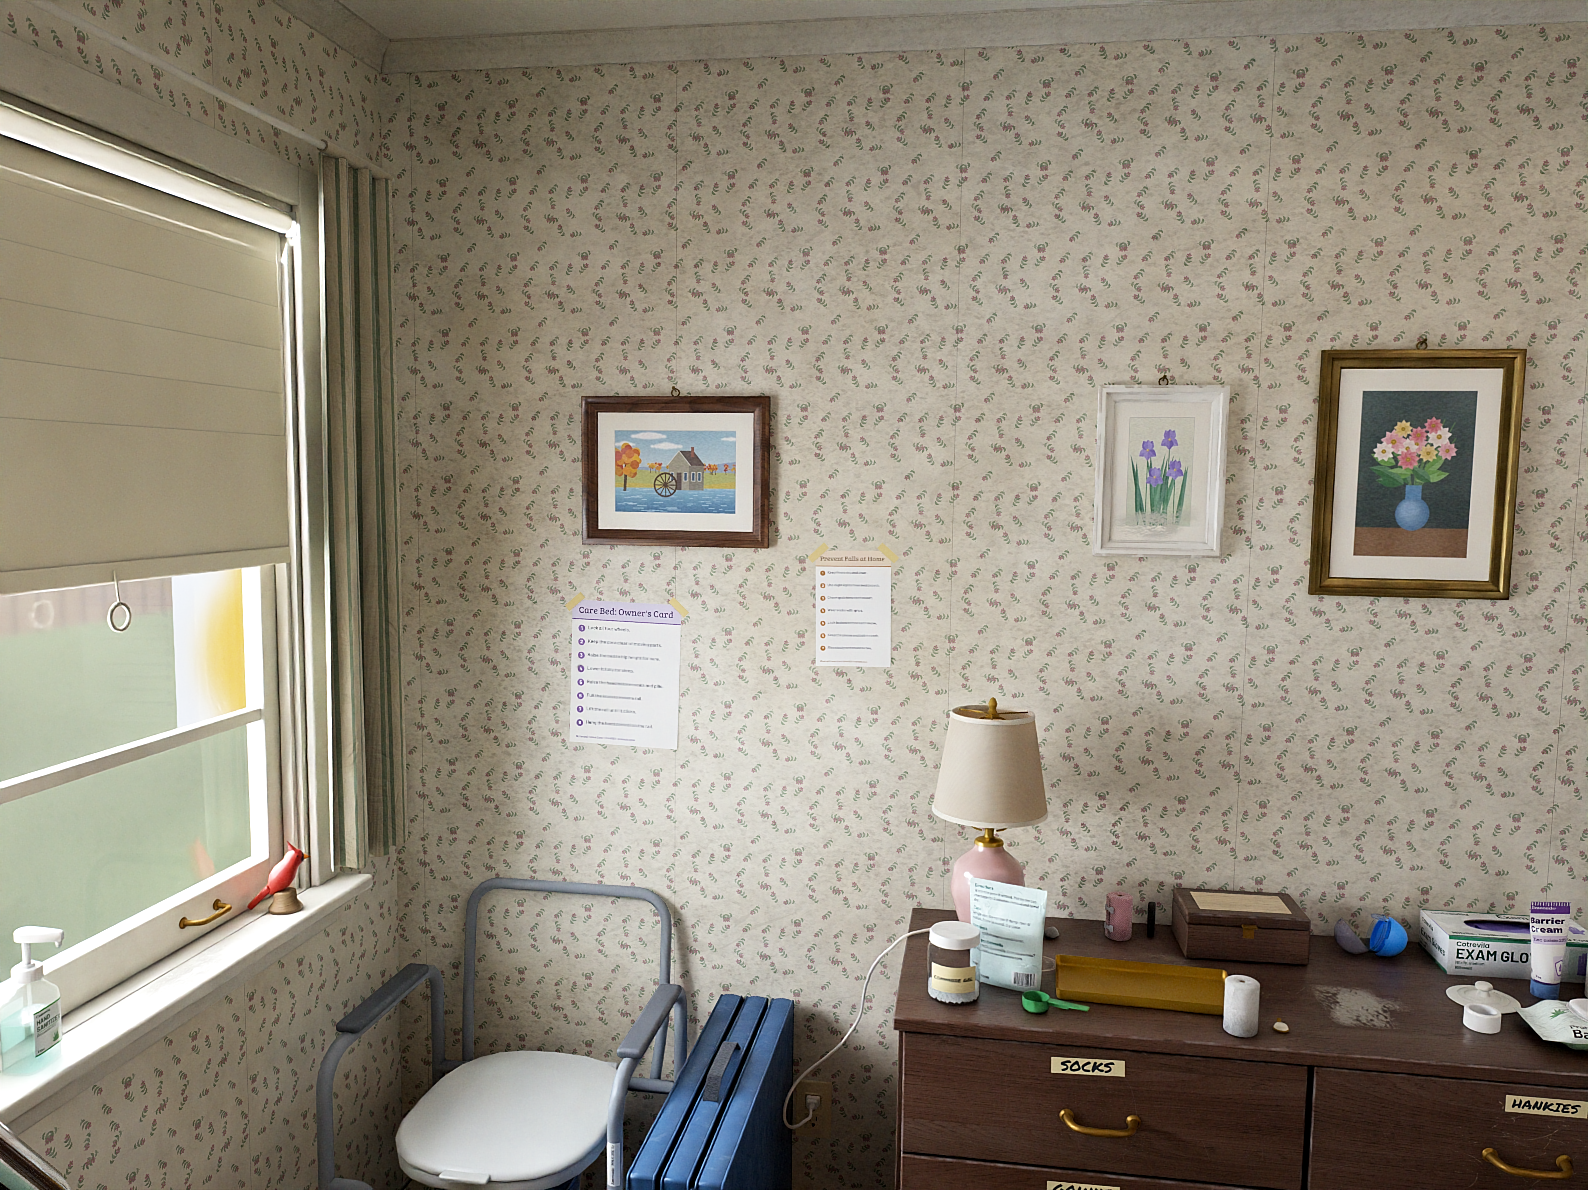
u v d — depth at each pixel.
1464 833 2.063
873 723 2.208
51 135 1.441
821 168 2.127
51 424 1.483
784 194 2.142
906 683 2.192
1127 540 2.098
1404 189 1.981
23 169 1.437
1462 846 2.065
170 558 1.699
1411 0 1.924
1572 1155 1.638
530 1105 2.068
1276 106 2.000
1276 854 2.116
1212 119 2.017
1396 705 2.060
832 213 2.132
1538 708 2.025
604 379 2.227
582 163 2.195
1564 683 2.014
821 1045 2.284
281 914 1.941
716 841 2.278
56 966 1.561
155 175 1.621
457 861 2.368
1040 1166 1.764
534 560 2.282
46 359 1.475
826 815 2.239
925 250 2.112
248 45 1.845
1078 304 2.080
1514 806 2.046
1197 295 2.048
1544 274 1.960
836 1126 2.295
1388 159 1.980
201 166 1.723
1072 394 2.096
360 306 2.032
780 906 2.271
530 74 2.194
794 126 2.128
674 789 2.282
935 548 2.160
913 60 2.085
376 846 2.126
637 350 2.212
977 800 1.945
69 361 1.512
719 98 2.144
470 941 2.336
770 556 2.209
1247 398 2.051
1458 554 2.015
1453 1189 1.667
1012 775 1.943
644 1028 1.973
